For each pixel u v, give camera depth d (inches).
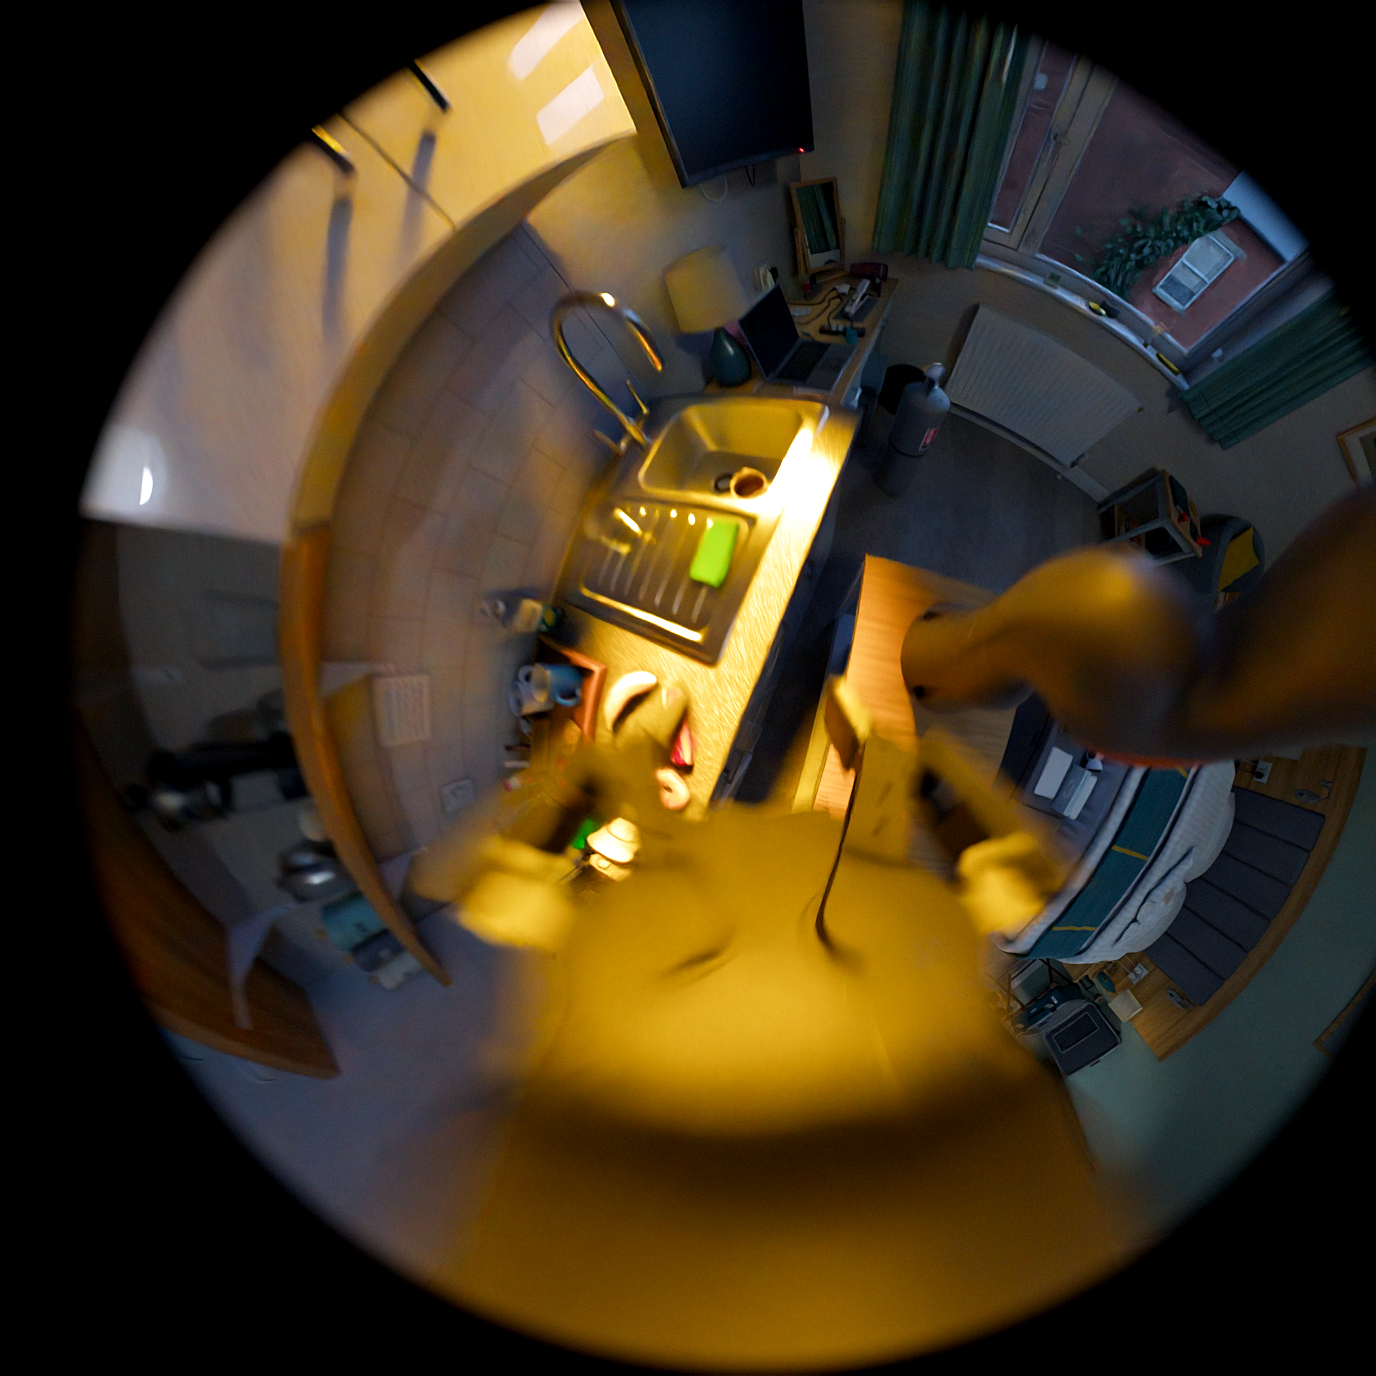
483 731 17.15
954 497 41.46
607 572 19.28
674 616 18.05
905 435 28.34
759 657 16.75
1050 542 35.96
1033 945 18.22
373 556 5.17
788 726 52.23
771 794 53.71
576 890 23.45
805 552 15.77
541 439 12.00
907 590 18.85
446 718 13.11
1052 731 25.27
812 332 18.64
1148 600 2.34
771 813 2.08
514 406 8.57
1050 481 33.53
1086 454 21.82
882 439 43.75
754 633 16.74
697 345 17.25
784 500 15.67
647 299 9.24
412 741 10.09
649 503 18.19
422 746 11.04
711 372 21.94
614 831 18.00
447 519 8.89
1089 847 18.11
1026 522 37.30
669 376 17.91
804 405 14.74
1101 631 3.54
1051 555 36.26
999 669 8.74
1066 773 24.32
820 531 24.03
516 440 10.35
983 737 17.82
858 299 14.67
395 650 8.13
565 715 20.50
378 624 6.61
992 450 37.13
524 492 13.39
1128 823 14.15
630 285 7.22
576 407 12.63
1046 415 21.63
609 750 2.93
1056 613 4.91
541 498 15.06
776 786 53.38
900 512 44.75
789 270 15.01
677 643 17.82
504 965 10.69
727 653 17.18
